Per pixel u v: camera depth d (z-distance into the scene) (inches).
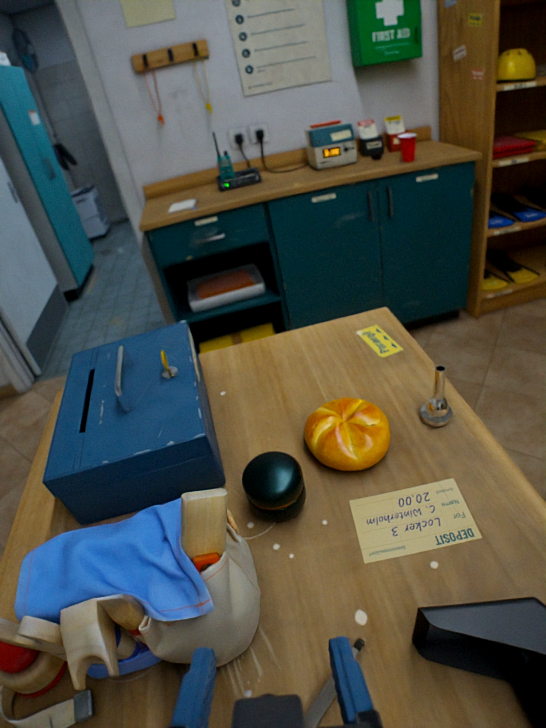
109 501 18.06
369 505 17.04
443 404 19.35
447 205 69.79
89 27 60.01
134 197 76.06
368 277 75.14
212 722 11.52
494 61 57.74
